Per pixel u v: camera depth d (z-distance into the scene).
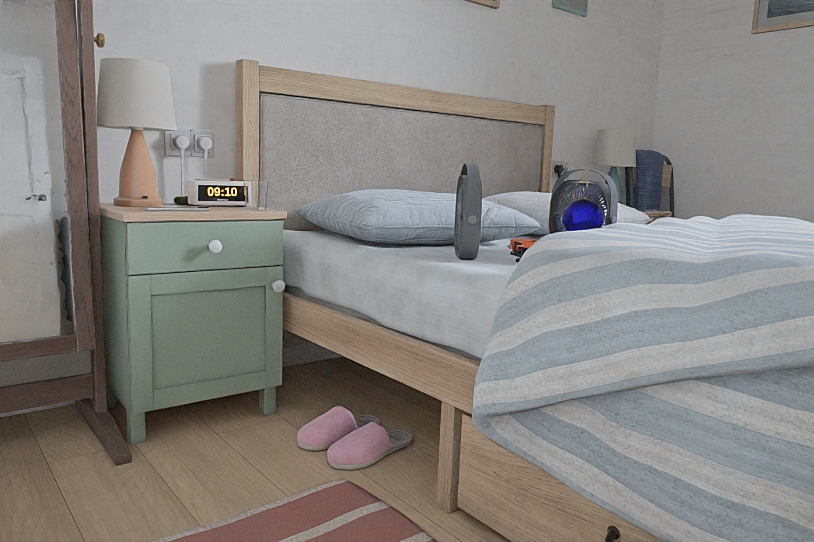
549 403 0.938
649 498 0.865
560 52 2.909
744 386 0.791
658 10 3.350
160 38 1.819
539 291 1.004
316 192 2.136
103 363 1.589
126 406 1.552
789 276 0.780
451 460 1.278
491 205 1.848
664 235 1.201
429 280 1.351
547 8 2.813
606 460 0.927
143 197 1.634
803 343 0.716
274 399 1.793
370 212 1.644
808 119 2.882
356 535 1.199
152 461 1.477
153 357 1.537
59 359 1.774
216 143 1.966
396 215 1.650
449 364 1.256
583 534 1.028
